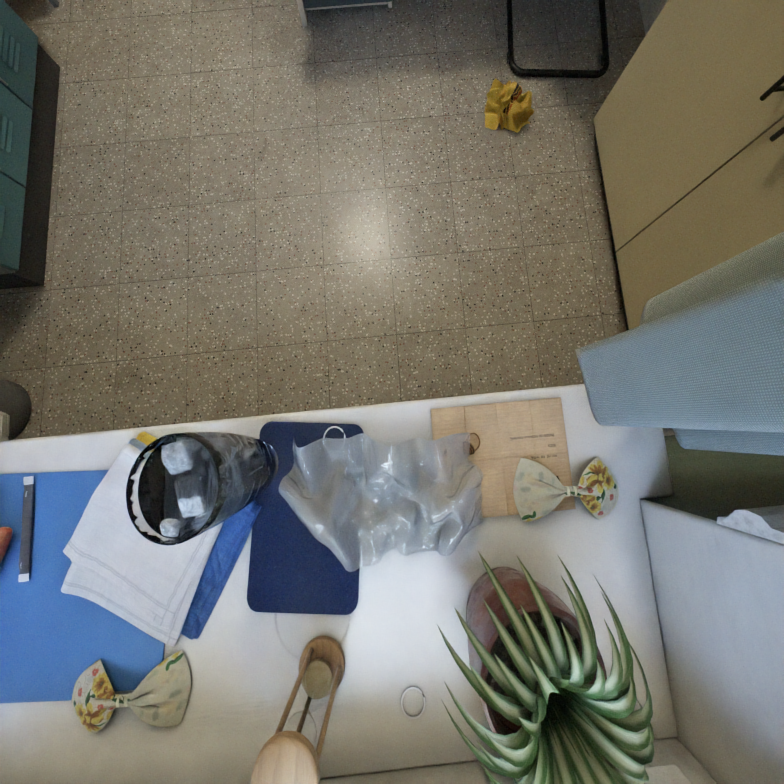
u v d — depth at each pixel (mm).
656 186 1031
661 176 1010
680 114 932
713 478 460
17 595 369
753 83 747
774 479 424
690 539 326
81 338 1260
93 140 1372
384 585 374
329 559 374
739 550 279
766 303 184
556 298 1287
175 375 1242
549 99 1405
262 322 1271
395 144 1374
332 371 1246
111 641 363
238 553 376
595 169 1364
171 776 348
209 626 367
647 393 280
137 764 349
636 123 1093
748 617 275
